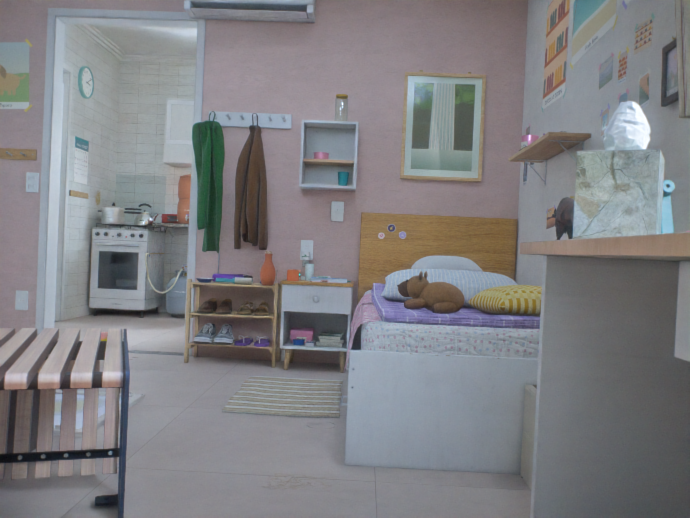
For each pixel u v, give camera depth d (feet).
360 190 13.575
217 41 13.625
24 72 13.758
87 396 6.081
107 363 4.512
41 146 13.769
